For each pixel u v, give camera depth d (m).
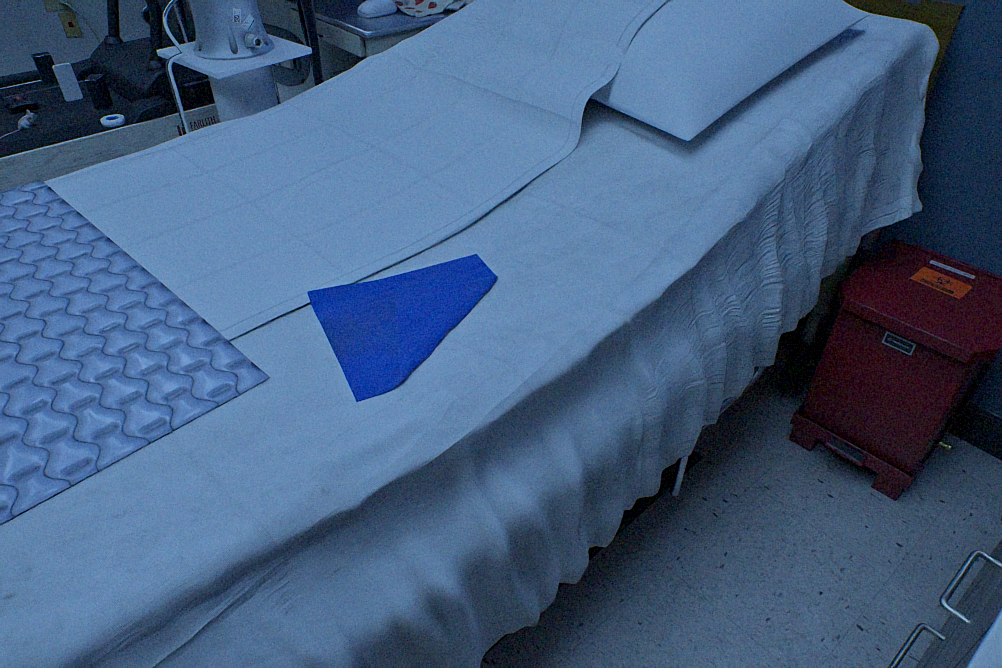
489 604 0.857
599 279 0.905
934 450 1.587
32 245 0.963
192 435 0.692
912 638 0.892
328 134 1.234
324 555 0.668
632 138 1.102
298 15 1.736
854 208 1.220
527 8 1.232
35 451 0.667
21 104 2.685
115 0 2.894
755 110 1.093
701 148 1.053
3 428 0.686
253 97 1.428
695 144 1.063
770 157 1.006
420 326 0.834
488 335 0.825
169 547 0.585
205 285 0.892
